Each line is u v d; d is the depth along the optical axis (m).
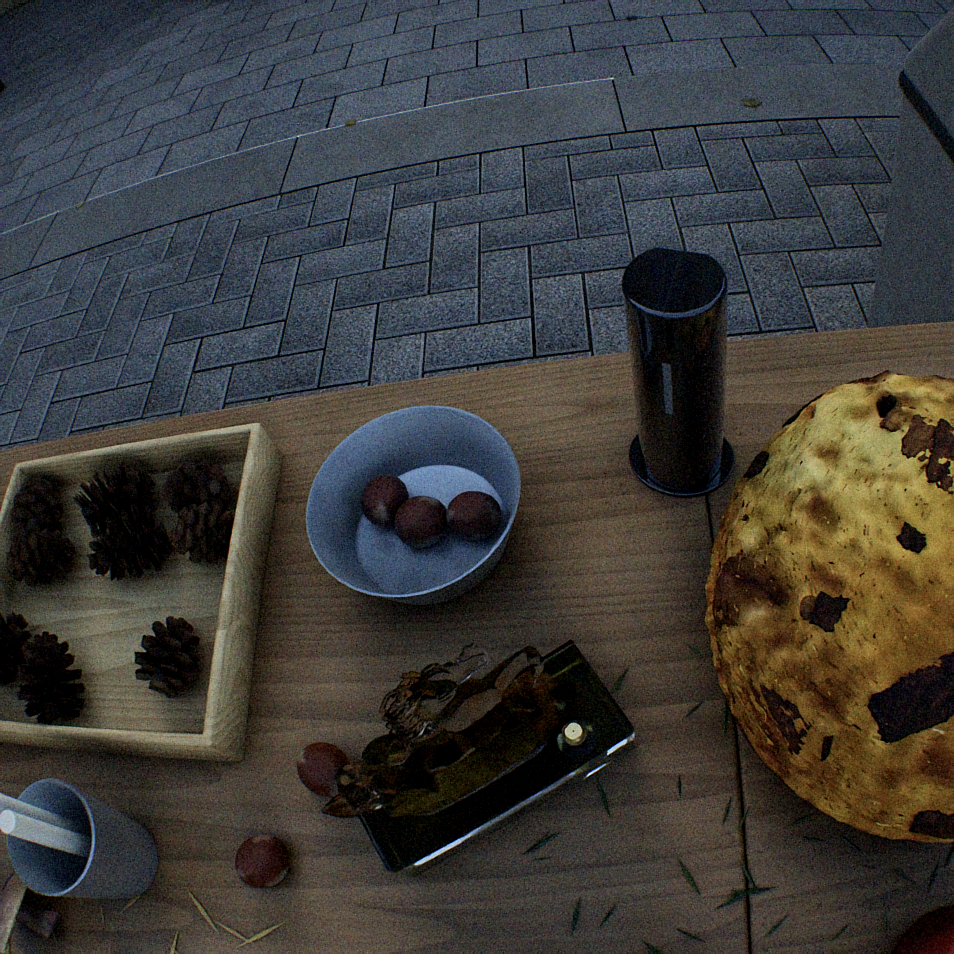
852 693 0.244
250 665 0.407
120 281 2.020
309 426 0.491
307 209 1.979
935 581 0.245
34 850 0.323
